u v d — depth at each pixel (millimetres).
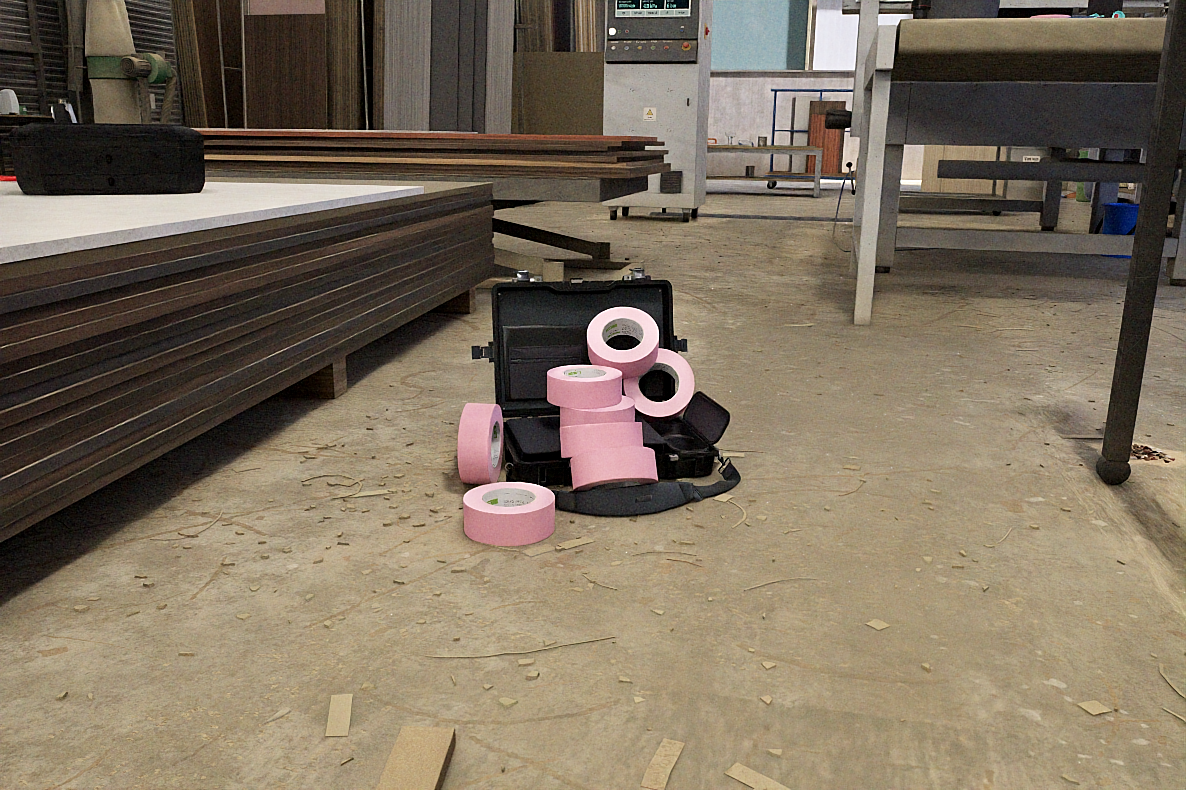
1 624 1128
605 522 1461
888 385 2316
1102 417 2070
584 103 9573
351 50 10955
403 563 1309
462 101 8269
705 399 1776
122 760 887
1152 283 1552
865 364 2532
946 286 3953
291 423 1936
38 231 1250
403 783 835
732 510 1516
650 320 1812
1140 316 1568
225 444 1799
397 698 994
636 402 1809
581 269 4290
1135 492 1621
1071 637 1138
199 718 954
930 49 2787
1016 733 950
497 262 3705
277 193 2128
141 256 1337
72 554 1319
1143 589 1264
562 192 3475
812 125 11773
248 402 1655
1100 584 1277
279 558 1318
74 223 1366
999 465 1748
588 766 891
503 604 1199
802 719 969
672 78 6539
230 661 1058
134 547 1345
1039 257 5048
